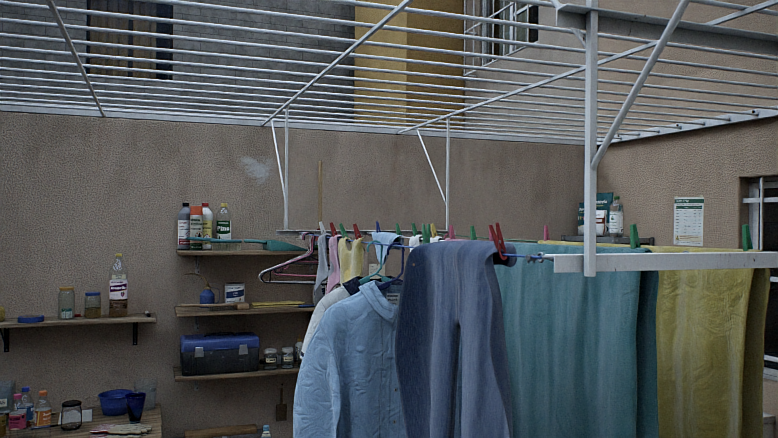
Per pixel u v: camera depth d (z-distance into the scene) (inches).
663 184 153.35
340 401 66.23
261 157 144.39
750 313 60.07
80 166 131.64
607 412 56.04
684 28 38.99
